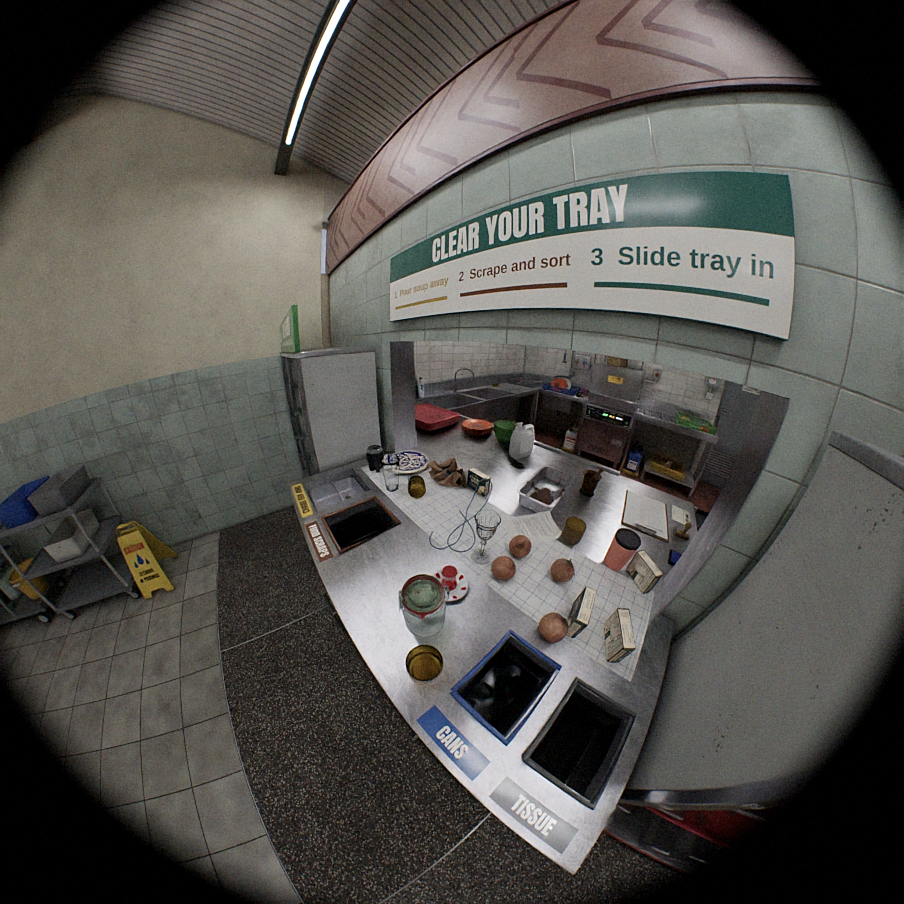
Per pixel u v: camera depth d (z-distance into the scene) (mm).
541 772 144
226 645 732
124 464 879
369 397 1231
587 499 938
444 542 742
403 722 607
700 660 195
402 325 1018
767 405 231
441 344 2824
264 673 677
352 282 1351
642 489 969
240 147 737
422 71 459
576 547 689
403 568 635
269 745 360
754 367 212
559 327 515
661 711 182
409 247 853
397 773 382
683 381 2306
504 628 455
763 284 153
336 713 597
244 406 1555
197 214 804
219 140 601
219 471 1497
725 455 2005
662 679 238
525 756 177
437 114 487
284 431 1856
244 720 418
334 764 372
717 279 216
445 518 857
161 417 1075
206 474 1416
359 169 1272
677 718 135
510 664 679
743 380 234
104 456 744
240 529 1630
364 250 1151
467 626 466
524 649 407
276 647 836
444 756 192
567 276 443
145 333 850
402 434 1355
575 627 389
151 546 924
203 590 990
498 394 3405
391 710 657
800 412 149
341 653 904
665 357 349
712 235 192
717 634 199
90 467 652
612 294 382
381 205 899
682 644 284
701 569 318
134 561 716
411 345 1220
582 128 263
